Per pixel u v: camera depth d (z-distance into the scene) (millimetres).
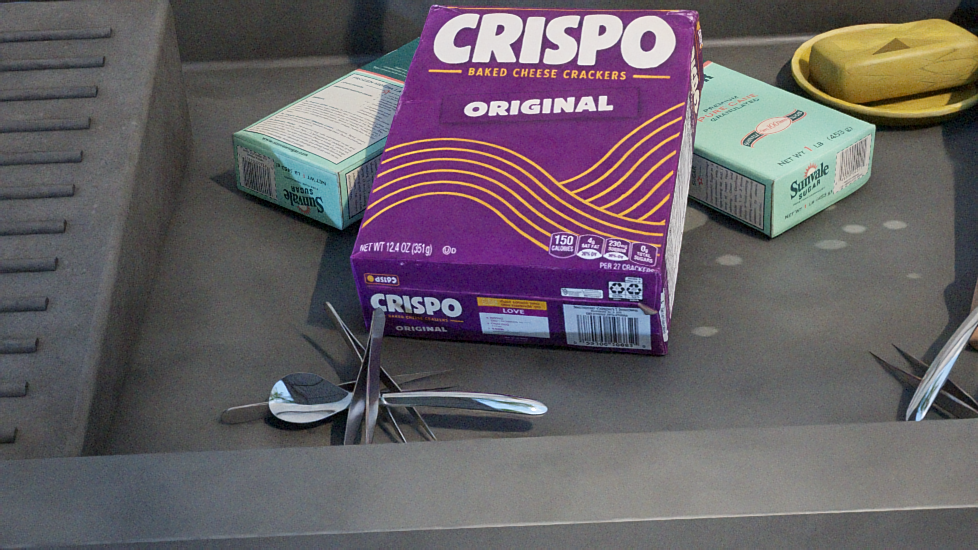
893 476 662
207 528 654
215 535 650
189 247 957
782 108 976
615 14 936
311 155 950
